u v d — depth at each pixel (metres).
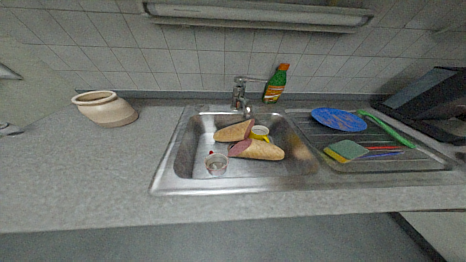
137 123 0.443
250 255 0.740
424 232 0.786
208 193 0.260
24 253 0.712
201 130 0.591
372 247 0.789
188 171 0.416
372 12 0.371
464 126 0.437
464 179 0.309
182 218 0.226
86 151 0.337
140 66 0.477
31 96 0.581
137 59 0.455
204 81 0.544
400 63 0.511
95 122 0.392
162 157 0.327
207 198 0.255
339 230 0.851
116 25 0.371
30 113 0.674
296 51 0.455
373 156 0.360
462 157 0.367
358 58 0.486
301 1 0.344
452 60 0.510
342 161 0.331
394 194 0.276
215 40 0.414
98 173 0.289
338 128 0.447
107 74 0.498
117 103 0.383
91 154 0.330
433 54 0.485
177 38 0.405
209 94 0.597
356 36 0.422
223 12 0.311
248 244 0.778
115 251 0.732
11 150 0.330
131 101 0.570
